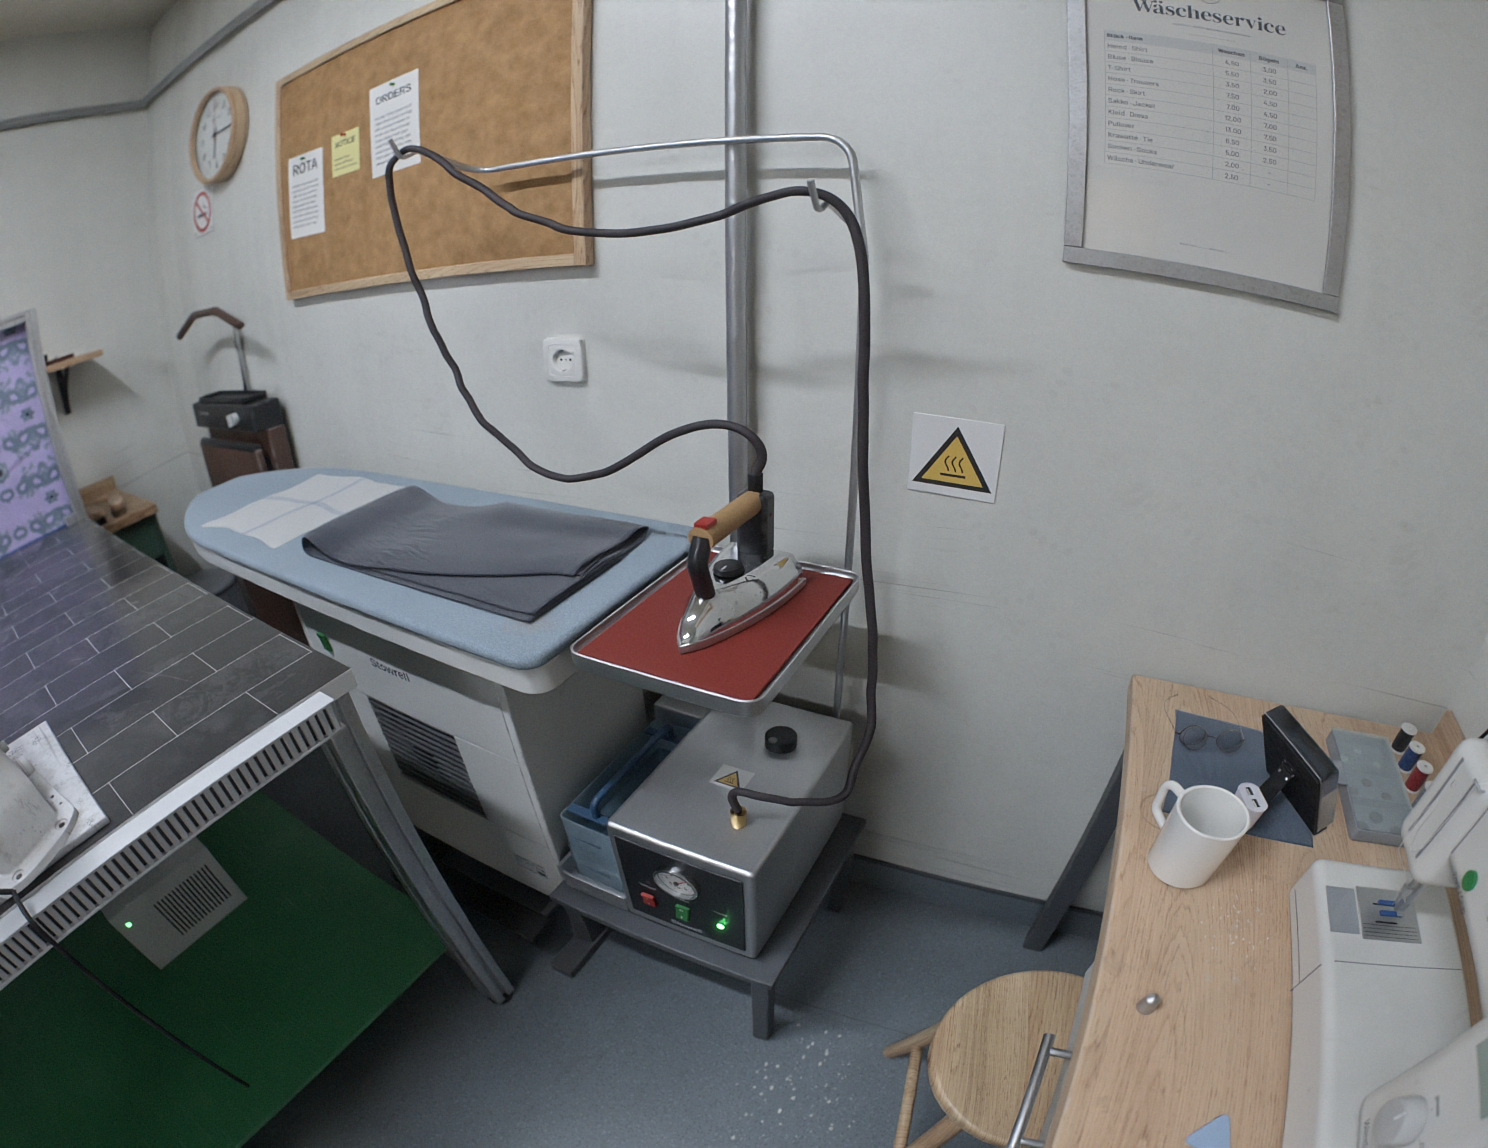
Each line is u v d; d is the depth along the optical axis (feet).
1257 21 1.515
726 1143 2.889
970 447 2.961
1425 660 2.384
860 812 4.369
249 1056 2.384
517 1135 2.819
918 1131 2.922
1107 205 2.211
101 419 5.201
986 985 2.572
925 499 3.182
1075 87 1.991
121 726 1.915
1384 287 1.850
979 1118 1.973
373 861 4.677
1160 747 2.579
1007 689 3.479
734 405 3.190
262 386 5.028
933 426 2.986
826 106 2.444
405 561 3.037
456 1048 3.323
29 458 3.387
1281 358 2.202
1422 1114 0.628
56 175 3.632
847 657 3.802
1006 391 2.785
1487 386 1.776
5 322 2.827
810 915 3.417
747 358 3.198
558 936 4.241
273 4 3.045
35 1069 1.680
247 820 4.002
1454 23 1.053
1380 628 2.450
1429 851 1.204
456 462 4.358
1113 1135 1.174
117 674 2.202
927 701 3.724
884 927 4.365
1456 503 2.050
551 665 2.539
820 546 3.537
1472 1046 0.634
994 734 3.646
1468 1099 0.542
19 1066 1.632
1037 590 3.157
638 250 3.130
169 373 5.833
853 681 3.866
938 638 3.508
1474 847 1.035
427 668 3.098
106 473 5.417
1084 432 2.724
